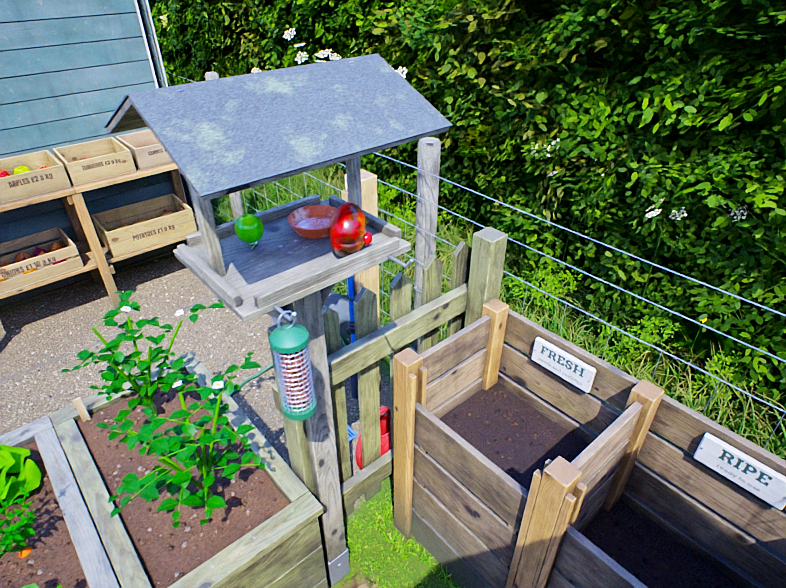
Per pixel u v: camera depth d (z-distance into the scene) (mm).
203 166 687
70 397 2466
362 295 1409
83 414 1612
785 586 1267
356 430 2282
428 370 1517
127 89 3000
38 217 2987
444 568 1776
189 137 712
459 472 1437
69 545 1293
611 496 1521
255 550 1256
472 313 1699
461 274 1681
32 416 2368
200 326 2915
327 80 880
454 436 1398
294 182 4397
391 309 1533
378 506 1974
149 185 3316
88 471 1449
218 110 761
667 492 1433
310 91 849
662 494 1449
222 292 892
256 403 2422
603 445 1217
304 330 895
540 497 1167
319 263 989
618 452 1362
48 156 2743
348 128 817
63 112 2844
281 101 813
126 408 1671
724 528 1337
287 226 1120
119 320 2969
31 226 2983
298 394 943
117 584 1193
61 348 2767
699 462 1327
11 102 2677
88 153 2890
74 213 3036
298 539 1381
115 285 2977
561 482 1094
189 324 2931
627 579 1081
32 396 2473
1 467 1400
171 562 1253
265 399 2443
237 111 771
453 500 1525
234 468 1295
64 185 2617
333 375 1417
